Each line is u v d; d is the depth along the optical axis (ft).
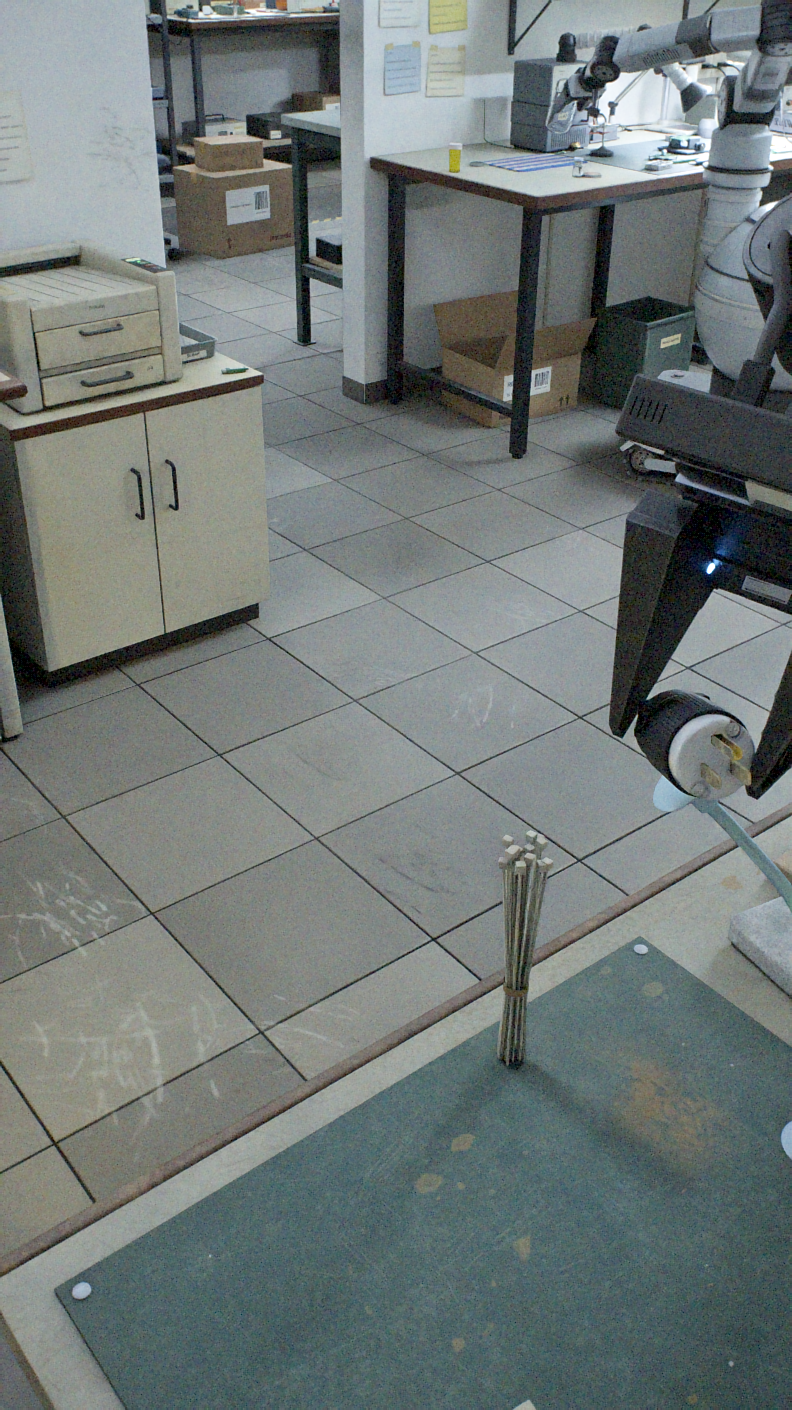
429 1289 2.064
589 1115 2.360
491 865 7.608
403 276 13.676
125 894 7.354
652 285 16.452
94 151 9.185
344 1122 2.341
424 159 12.944
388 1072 2.452
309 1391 1.922
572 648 9.797
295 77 26.219
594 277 15.584
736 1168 2.266
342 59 12.815
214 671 9.455
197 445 8.980
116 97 9.121
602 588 10.647
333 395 14.617
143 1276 2.078
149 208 9.619
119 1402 1.913
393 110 13.015
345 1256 2.112
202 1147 2.300
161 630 9.458
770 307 1.735
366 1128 2.330
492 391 13.571
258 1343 1.984
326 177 25.588
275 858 7.642
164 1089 6.167
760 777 1.778
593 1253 2.122
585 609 10.344
